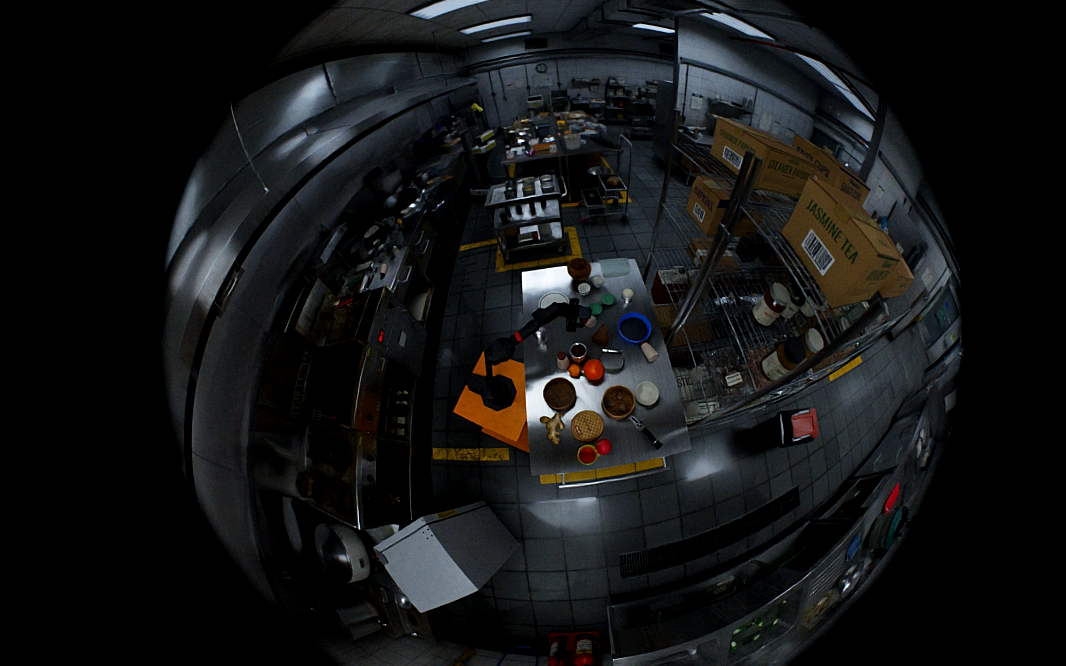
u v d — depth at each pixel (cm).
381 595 75.6
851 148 126.7
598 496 155.7
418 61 173.1
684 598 88.2
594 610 104.4
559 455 103.1
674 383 114.2
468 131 262.3
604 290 145.6
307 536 69.5
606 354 125.5
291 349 117.2
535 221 233.0
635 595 108.4
